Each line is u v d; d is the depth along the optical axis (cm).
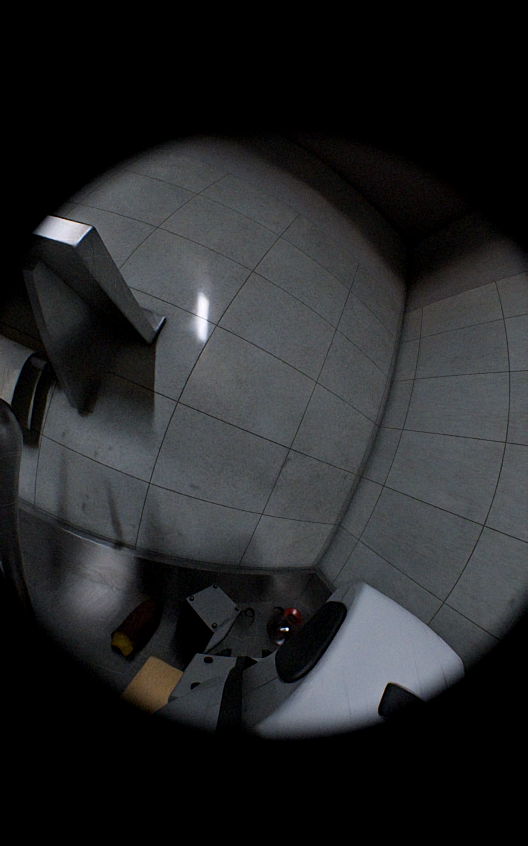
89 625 15.8
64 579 20.3
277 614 38.8
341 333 48.9
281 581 47.4
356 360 52.2
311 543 53.5
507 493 19.7
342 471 54.4
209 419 37.7
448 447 35.4
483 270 28.8
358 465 57.2
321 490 51.9
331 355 48.2
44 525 20.6
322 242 43.1
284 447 45.4
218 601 29.7
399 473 46.3
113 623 19.4
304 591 51.8
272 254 37.7
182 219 27.0
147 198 21.5
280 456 45.2
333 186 41.8
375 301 54.3
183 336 33.2
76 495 26.5
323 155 34.5
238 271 35.3
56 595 16.0
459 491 29.4
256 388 41.0
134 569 30.1
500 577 14.4
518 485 18.1
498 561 16.2
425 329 50.7
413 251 62.6
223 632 26.7
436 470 36.5
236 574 40.9
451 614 18.0
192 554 38.6
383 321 56.7
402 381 55.9
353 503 56.8
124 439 30.8
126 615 22.9
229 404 39.0
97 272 9.6
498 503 20.7
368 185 42.7
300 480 48.5
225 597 31.6
